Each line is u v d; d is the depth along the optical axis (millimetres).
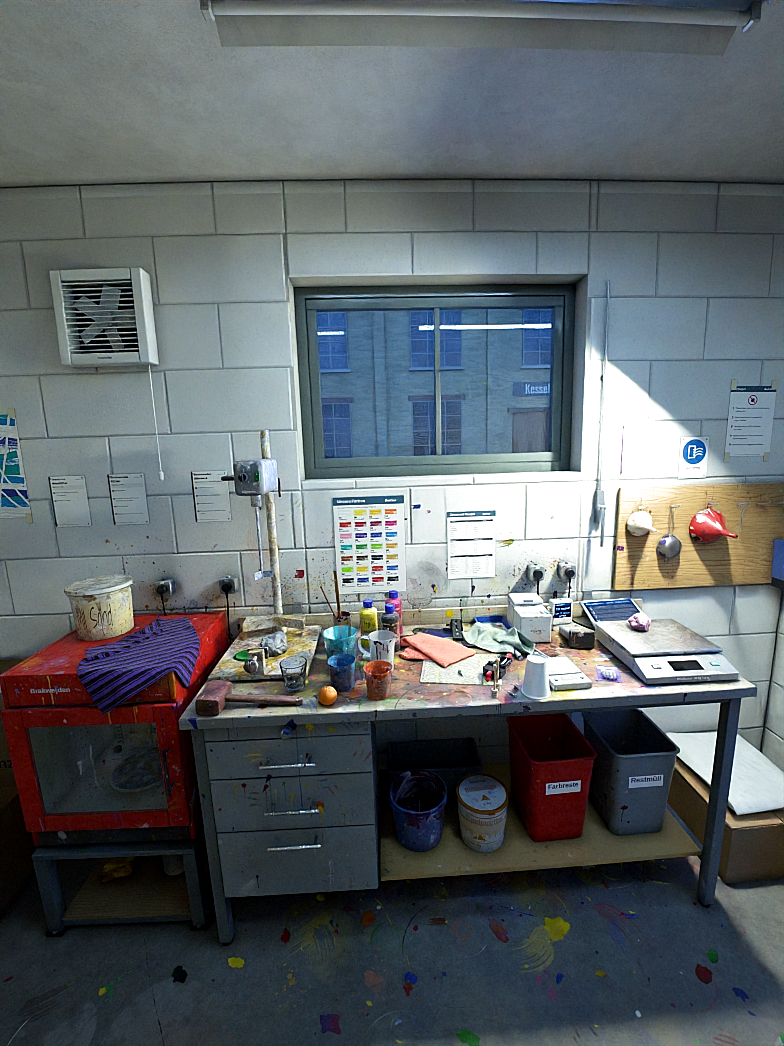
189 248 1686
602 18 957
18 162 1489
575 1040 1222
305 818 1414
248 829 1412
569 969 1399
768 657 2097
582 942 1477
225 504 1853
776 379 1876
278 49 1107
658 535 1942
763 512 1947
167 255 1687
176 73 1165
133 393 1766
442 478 1881
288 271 1720
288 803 1402
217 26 973
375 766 1709
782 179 1718
